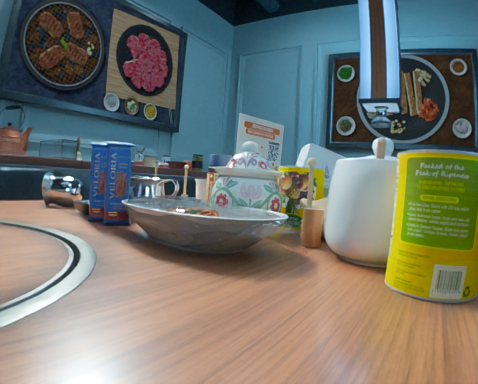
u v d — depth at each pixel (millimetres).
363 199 270
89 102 2073
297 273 250
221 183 441
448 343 124
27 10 1569
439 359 111
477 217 175
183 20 2829
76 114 2070
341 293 203
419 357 115
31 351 101
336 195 298
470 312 159
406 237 202
